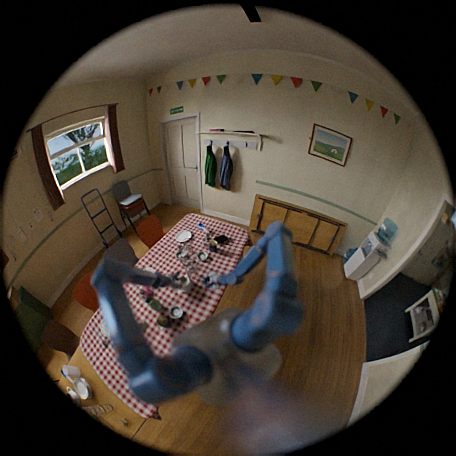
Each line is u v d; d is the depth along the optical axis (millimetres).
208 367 256
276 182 1934
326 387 524
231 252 1198
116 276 287
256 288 1667
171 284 676
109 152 1481
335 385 496
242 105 1346
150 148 2359
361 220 1562
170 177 2790
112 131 1287
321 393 482
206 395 201
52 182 680
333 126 1035
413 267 1111
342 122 928
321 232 1995
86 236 1566
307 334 1133
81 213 1385
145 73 928
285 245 433
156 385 109
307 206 1940
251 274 1836
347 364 659
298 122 1234
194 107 1547
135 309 718
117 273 297
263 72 888
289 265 372
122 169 1888
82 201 1244
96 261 1694
